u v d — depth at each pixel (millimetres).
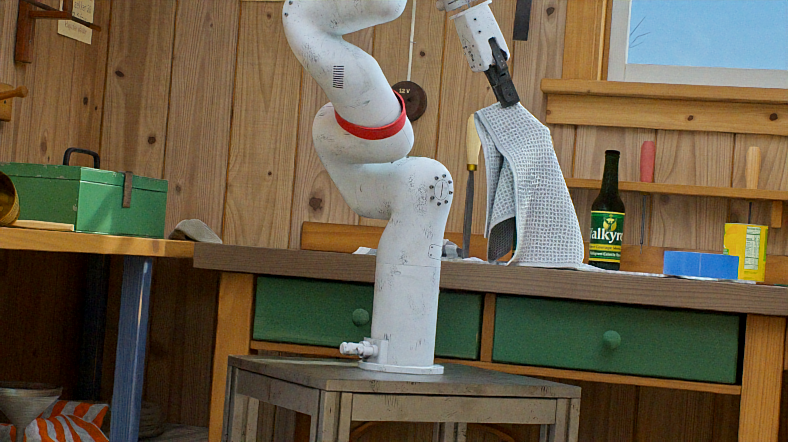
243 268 2554
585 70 3009
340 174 2246
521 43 3061
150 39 3267
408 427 3085
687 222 2962
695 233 2957
